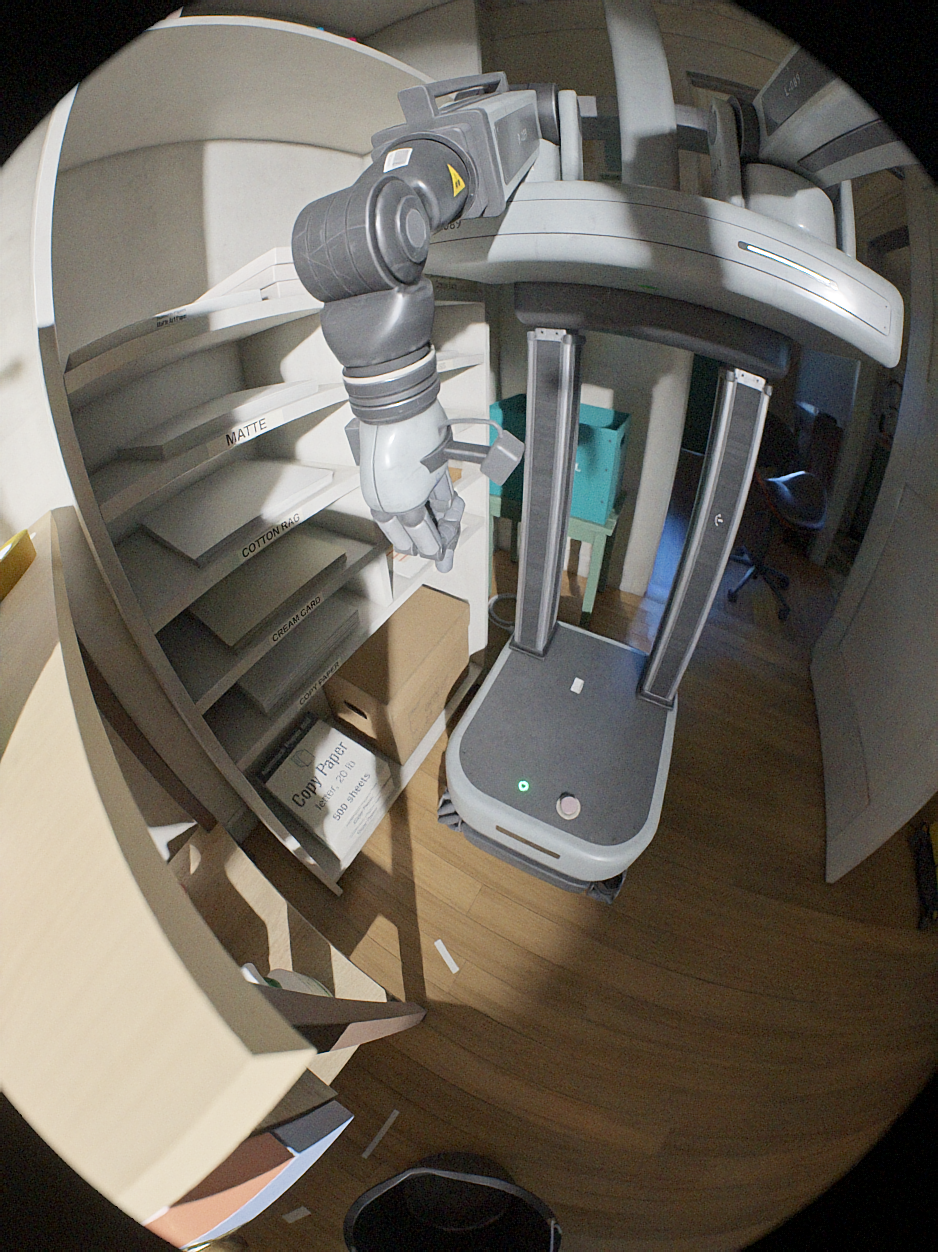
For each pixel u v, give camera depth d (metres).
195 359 0.448
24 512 0.272
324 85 0.197
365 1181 0.272
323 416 0.502
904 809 0.396
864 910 0.496
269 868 0.815
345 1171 0.286
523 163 0.204
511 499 1.255
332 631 0.580
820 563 1.782
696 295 0.305
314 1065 0.371
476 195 0.170
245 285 0.310
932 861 0.393
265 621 0.453
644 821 0.641
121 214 0.193
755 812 0.841
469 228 0.292
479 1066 0.505
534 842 0.661
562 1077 0.469
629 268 0.264
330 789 0.805
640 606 1.517
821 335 0.205
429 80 0.237
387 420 0.205
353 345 0.168
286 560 0.536
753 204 0.163
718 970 0.568
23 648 0.099
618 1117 0.371
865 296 0.120
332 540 0.608
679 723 1.098
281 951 0.516
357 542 0.598
